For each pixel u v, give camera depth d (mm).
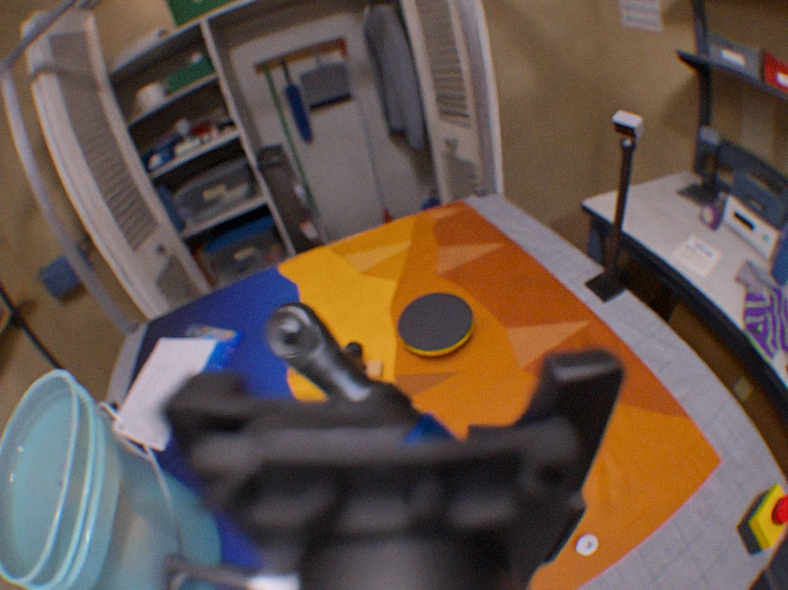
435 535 55
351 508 58
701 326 607
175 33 889
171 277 1067
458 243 770
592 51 1052
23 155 390
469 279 669
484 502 56
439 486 55
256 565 327
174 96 1035
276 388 561
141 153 1437
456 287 659
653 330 467
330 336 181
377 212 2134
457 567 51
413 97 1272
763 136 485
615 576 228
